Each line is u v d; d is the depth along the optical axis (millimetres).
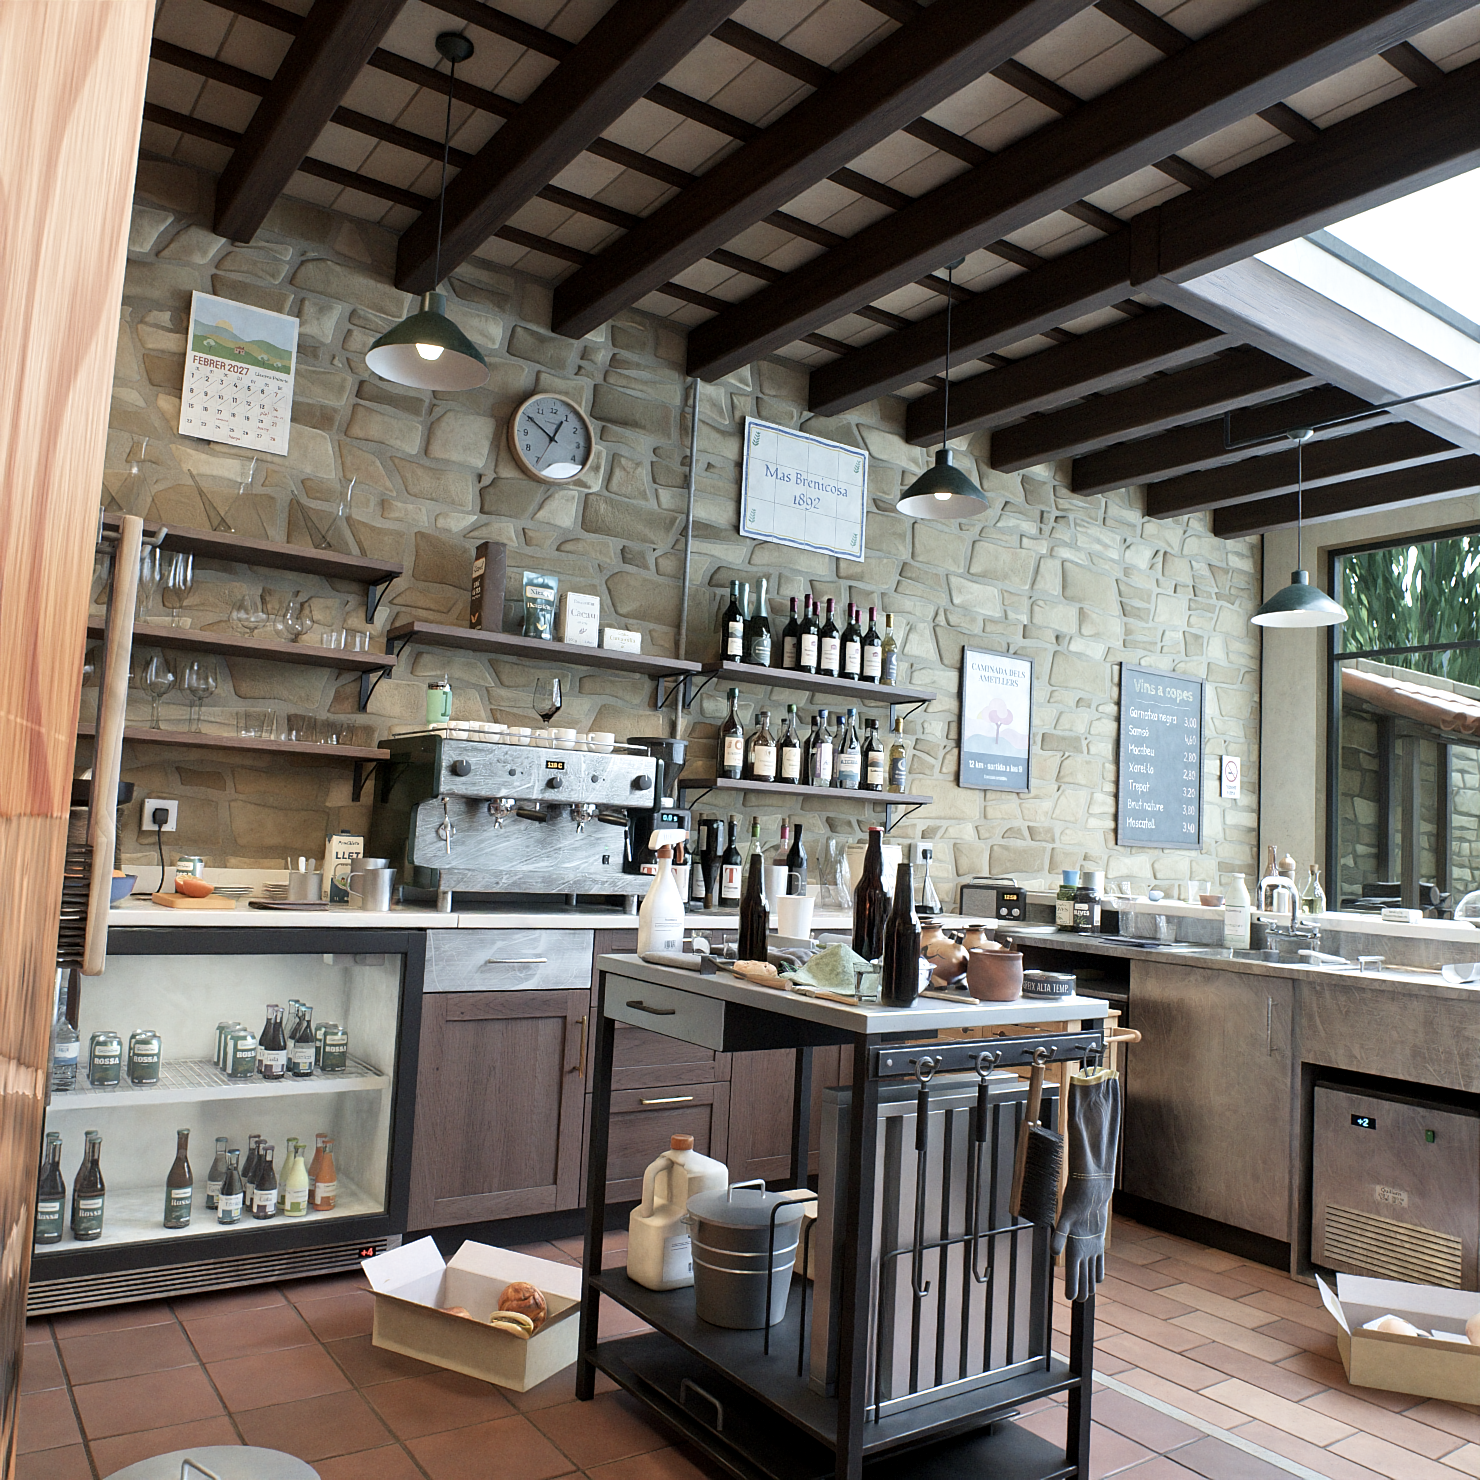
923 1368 1972
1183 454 5094
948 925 4233
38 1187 2624
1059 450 4979
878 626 4881
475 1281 2846
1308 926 3870
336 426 3683
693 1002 2247
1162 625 5956
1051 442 5003
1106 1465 2292
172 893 3110
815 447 4717
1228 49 2607
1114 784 5696
